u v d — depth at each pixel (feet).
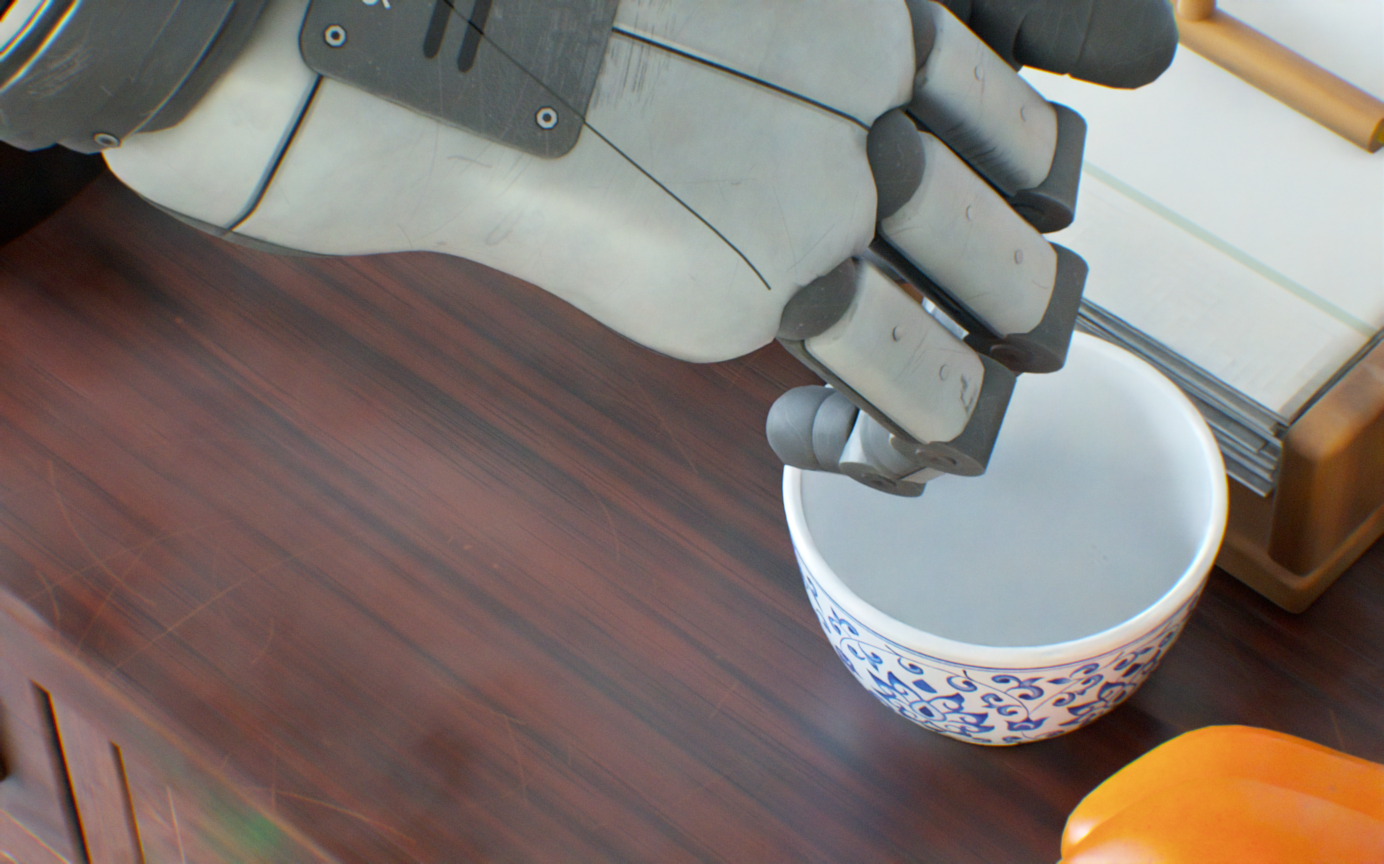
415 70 1.678
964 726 2.382
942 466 1.865
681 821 2.444
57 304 2.748
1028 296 1.845
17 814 3.044
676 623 2.549
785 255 1.712
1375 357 2.466
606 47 1.708
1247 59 2.671
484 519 2.610
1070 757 2.471
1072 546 2.534
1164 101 2.686
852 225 1.730
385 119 1.680
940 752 2.476
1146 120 2.674
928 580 2.530
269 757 2.482
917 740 2.482
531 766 2.474
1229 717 2.490
